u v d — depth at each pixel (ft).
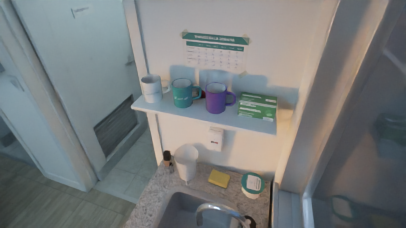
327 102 1.914
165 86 3.117
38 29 4.177
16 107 5.047
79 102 5.397
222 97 2.428
